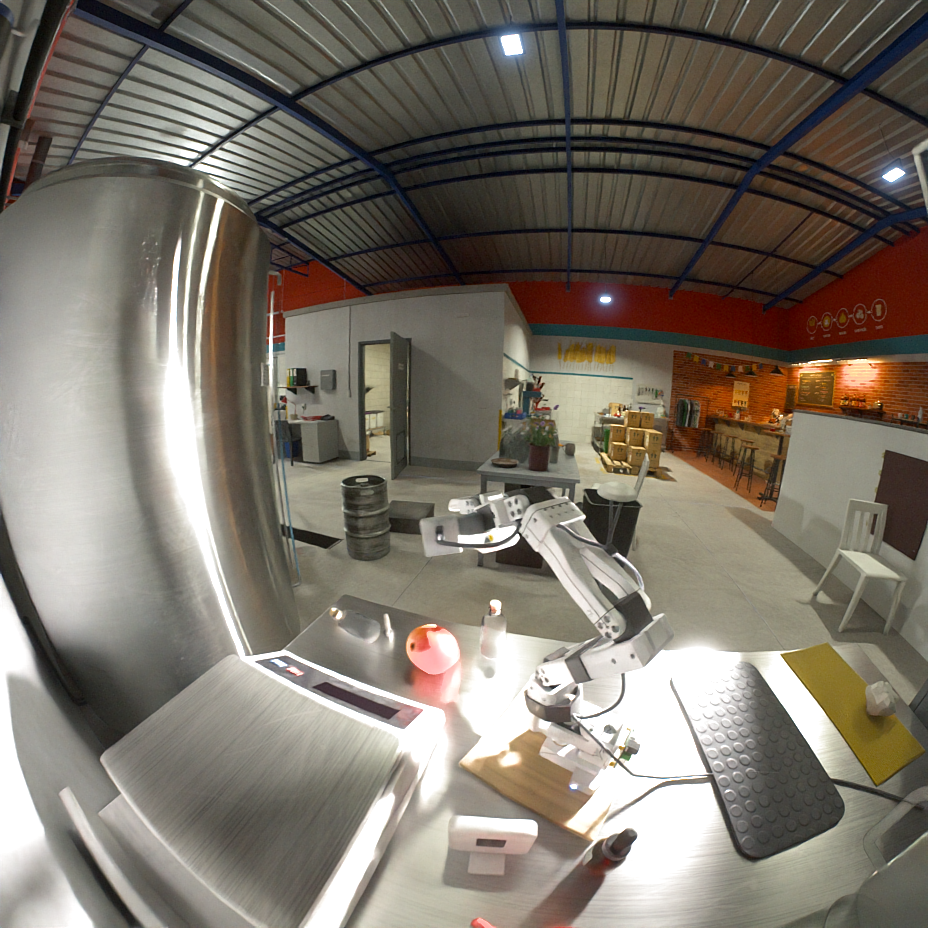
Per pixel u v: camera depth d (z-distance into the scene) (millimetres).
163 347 576
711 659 421
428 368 5124
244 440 887
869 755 140
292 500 3652
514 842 180
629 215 4769
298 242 6063
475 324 4762
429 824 223
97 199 323
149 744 163
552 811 229
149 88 1021
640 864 157
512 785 264
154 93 1116
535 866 176
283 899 86
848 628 1205
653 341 7627
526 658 475
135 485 562
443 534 293
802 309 5538
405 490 4215
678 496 4129
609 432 6456
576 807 230
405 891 150
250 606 895
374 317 5189
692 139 2610
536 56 1757
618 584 260
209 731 205
